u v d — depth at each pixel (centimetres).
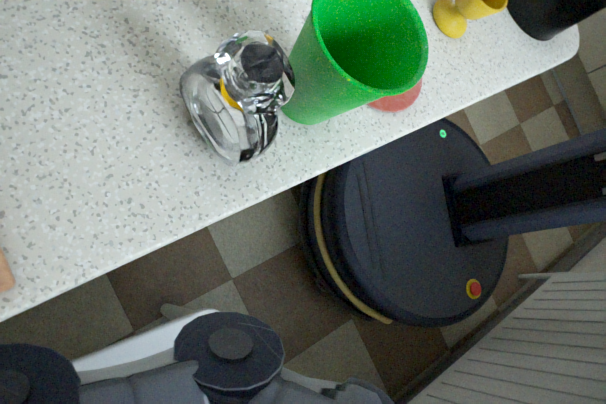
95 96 28.9
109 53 29.8
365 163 97.2
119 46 30.2
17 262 25.3
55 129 27.5
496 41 47.8
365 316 108.4
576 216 78.7
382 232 95.9
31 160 26.6
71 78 28.4
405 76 28.3
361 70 32.9
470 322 135.6
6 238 25.3
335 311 116.7
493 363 99.8
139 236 28.5
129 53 30.4
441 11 43.6
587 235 168.7
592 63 159.3
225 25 34.0
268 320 108.5
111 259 27.5
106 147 28.6
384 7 29.0
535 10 47.6
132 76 30.2
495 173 93.2
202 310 58.2
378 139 38.2
